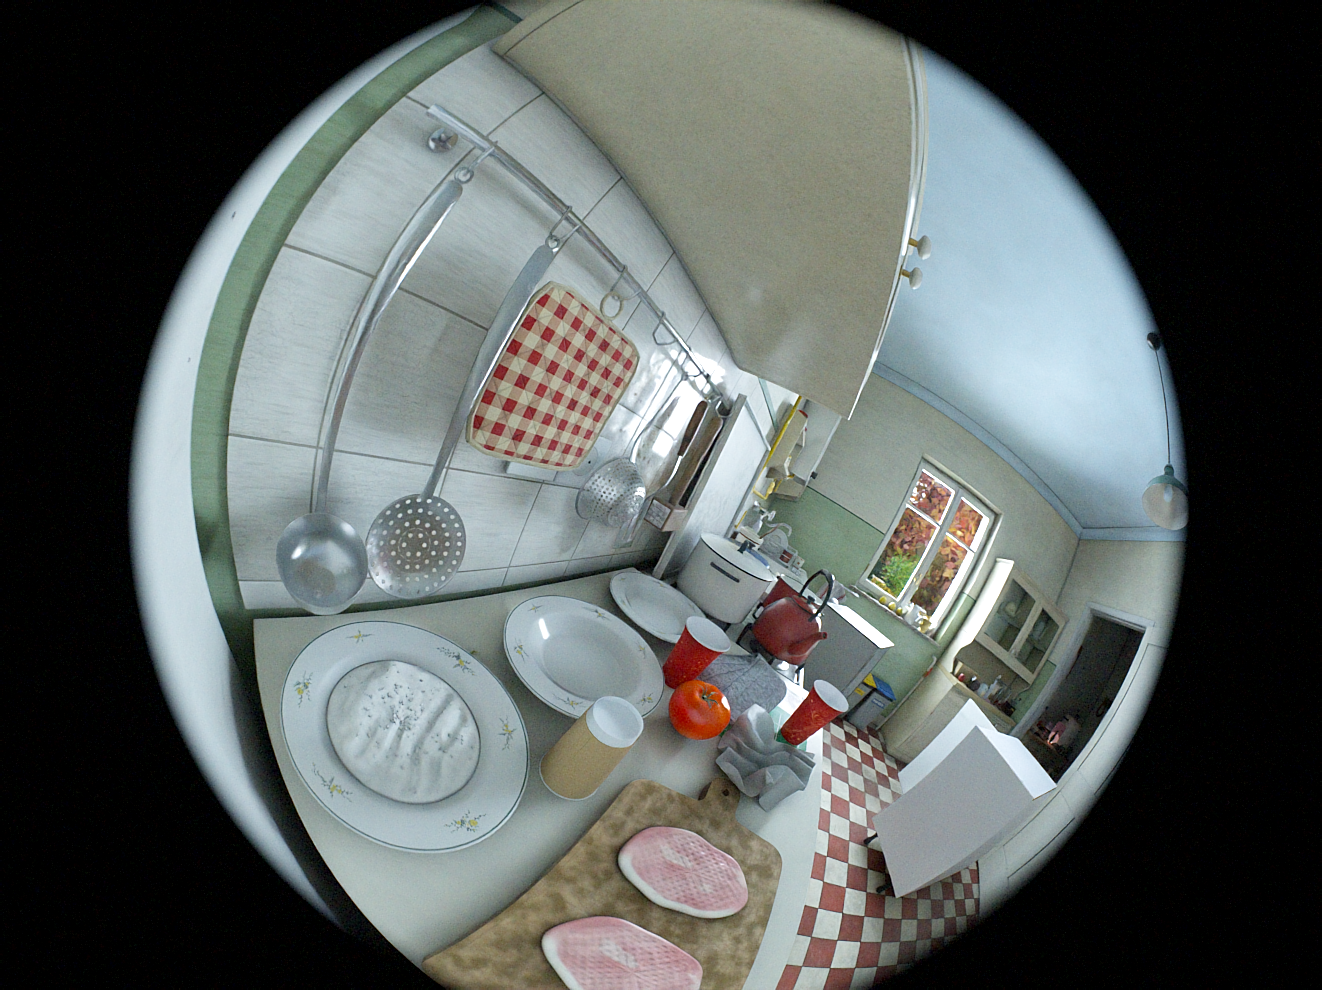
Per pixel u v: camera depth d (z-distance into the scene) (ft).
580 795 0.642
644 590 2.187
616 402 1.198
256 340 0.194
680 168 0.597
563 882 0.327
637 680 1.243
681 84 0.241
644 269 1.114
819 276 0.841
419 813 0.302
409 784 0.363
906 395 7.010
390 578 0.713
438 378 0.750
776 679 1.696
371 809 0.219
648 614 1.973
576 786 0.625
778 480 6.609
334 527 0.562
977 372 4.214
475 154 0.355
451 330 0.697
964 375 4.698
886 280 0.640
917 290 3.767
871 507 7.479
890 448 7.267
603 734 0.603
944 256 2.513
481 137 0.274
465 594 1.318
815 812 0.821
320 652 0.445
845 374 1.416
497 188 0.490
